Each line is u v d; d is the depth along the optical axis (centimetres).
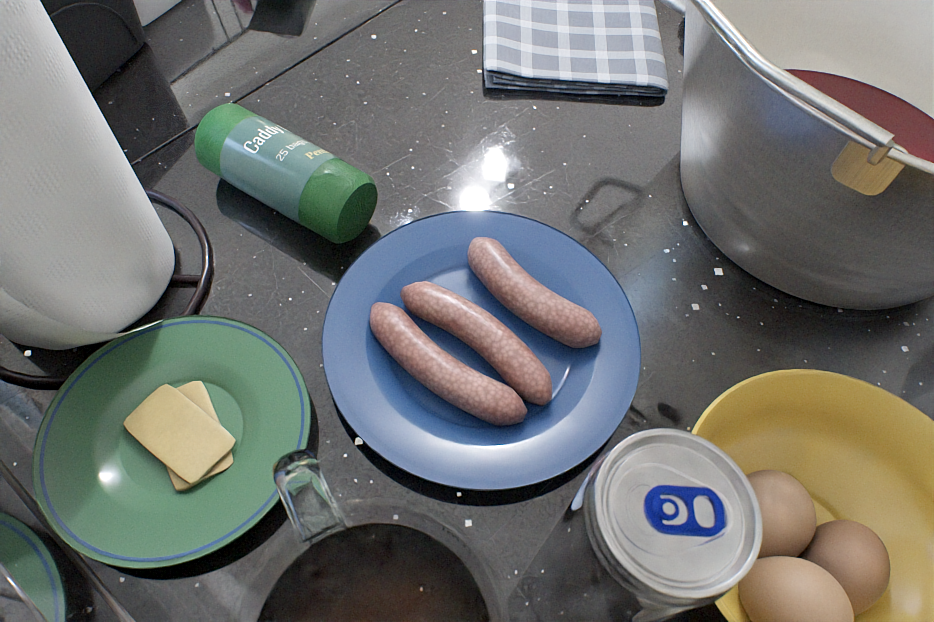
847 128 29.1
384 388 38.9
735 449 36.5
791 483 33.3
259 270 44.3
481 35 59.0
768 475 33.8
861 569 31.4
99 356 38.7
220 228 46.1
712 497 21.5
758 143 34.9
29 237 32.1
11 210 30.5
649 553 20.6
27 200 30.7
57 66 29.9
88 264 35.6
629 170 50.8
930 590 32.7
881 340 43.5
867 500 35.8
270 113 52.5
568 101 54.8
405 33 58.7
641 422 39.6
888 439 35.0
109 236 35.8
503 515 36.3
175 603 33.3
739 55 31.7
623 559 20.1
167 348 39.4
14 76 27.4
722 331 43.4
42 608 24.4
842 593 29.4
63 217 32.7
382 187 48.8
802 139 31.9
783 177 35.1
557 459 36.6
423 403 39.1
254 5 59.9
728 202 41.4
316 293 43.6
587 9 60.4
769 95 31.8
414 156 50.6
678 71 57.5
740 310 44.3
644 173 50.7
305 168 42.4
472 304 40.5
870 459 36.0
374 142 51.3
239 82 54.3
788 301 44.9
